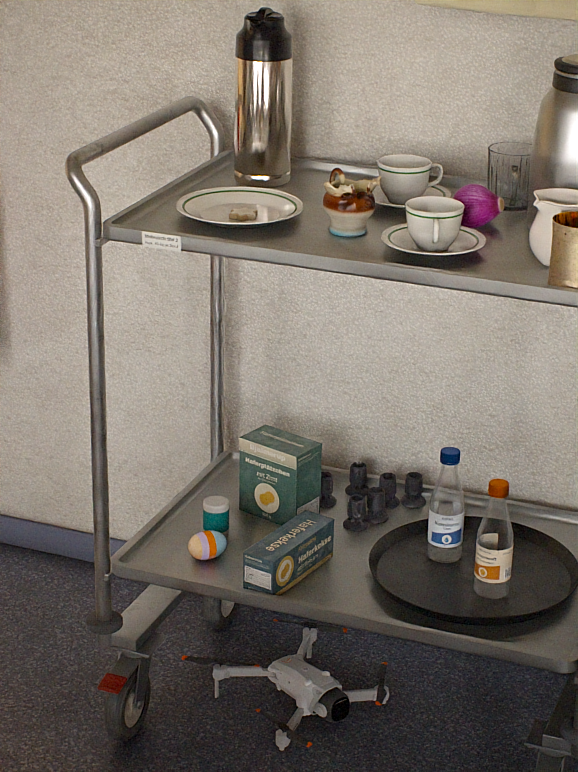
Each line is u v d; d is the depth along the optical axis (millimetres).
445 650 3027
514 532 2782
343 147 2812
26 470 3297
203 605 3025
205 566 2678
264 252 2356
